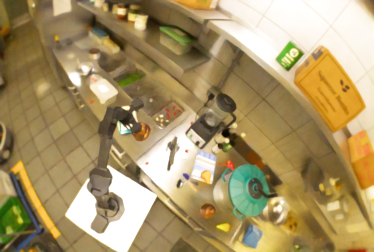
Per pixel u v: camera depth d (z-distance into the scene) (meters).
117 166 1.678
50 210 1.127
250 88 0.855
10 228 0.633
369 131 0.383
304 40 0.481
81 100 1.266
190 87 1.194
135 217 0.844
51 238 0.923
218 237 0.832
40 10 0.738
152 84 1.325
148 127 0.779
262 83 0.782
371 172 0.295
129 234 0.775
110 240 0.715
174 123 1.182
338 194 0.679
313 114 0.428
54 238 0.974
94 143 1.714
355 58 0.317
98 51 1.312
